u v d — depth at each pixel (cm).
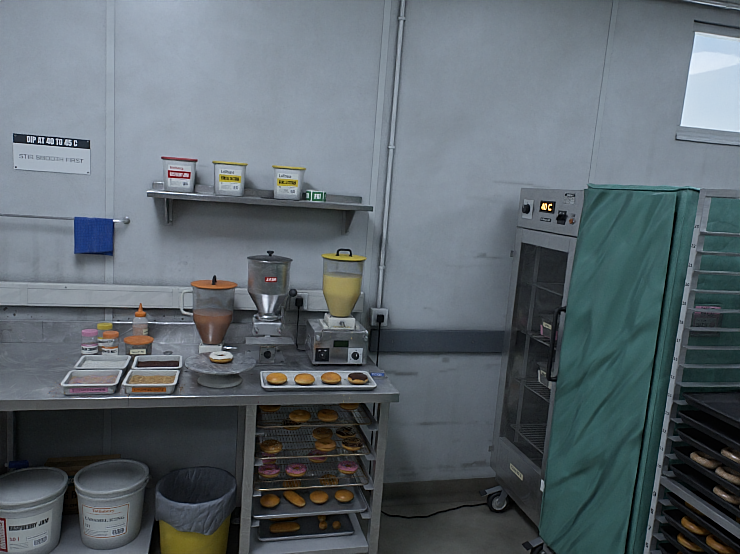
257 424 241.8
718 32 334.3
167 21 263.8
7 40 250.6
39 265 267.5
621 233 219.8
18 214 257.2
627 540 215.1
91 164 265.8
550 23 306.7
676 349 196.5
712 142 340.4
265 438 306.5
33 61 254.1
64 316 273.6
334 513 253.0
